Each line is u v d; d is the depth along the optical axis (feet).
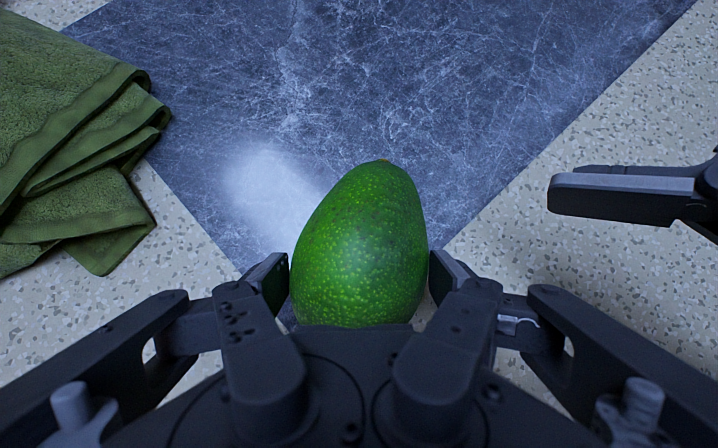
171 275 0.578
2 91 0.471
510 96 0.698
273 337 0.199
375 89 0.686
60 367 0.198
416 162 0.650
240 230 0.600
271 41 0.702
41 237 0.483
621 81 0.727
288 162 0.637
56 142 0.493
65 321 0.552
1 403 0.169
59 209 0.499
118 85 0.576
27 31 0.540
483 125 0.678
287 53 0.697
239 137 0.644
